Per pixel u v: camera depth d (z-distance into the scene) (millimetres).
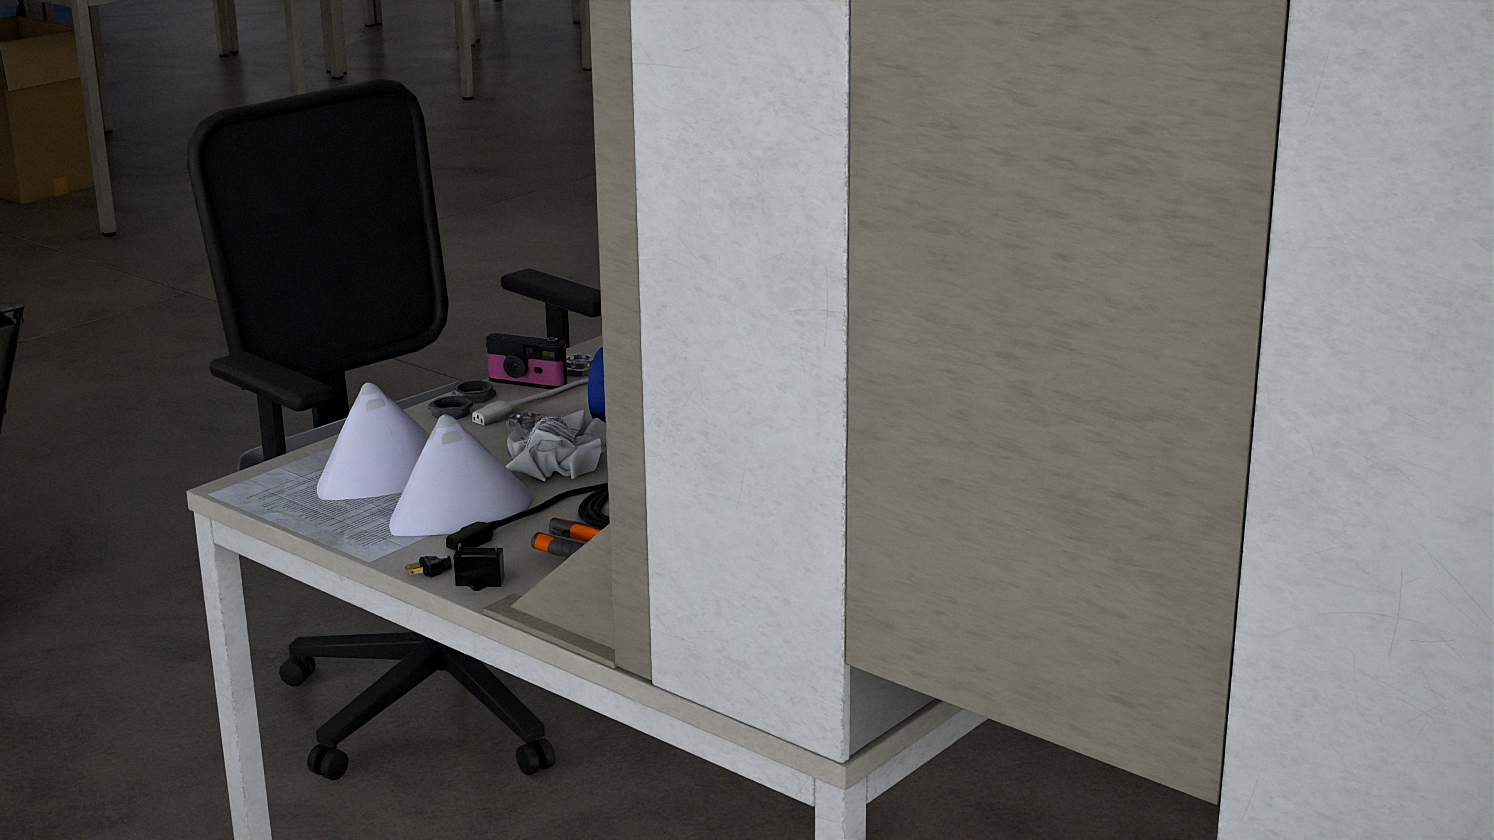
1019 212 1538
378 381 4918
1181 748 1585
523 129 7324
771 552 1817
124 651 3640
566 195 6481
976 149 1546
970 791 3178
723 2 1666
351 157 3336
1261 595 1495
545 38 8906
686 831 3082
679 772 3240
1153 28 1419
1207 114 1411
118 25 9325
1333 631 1465
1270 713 1520
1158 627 1566
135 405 4785
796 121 1652
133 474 4397
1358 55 1326
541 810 3141
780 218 1694
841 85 1612
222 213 3179
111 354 5121
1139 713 1602
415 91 7936
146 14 9578
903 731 1898
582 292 3351
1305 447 1436
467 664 3348
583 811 3137
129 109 7705
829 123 1631
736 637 1879
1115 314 1508
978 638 1688
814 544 1779
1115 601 1585
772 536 1810
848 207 1647
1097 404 1542
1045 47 1480
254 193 3215
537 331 5249
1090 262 1509
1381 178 1341
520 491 2376
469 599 2156
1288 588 1479
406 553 2264
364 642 3442
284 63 8471
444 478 2310
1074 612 1615
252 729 2551
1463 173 1303
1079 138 1484
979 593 1673
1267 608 1495
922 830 3078
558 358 2719
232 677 2506
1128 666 1595
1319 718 1494
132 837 3081
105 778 3239
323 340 3351
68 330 5299
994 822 3096
